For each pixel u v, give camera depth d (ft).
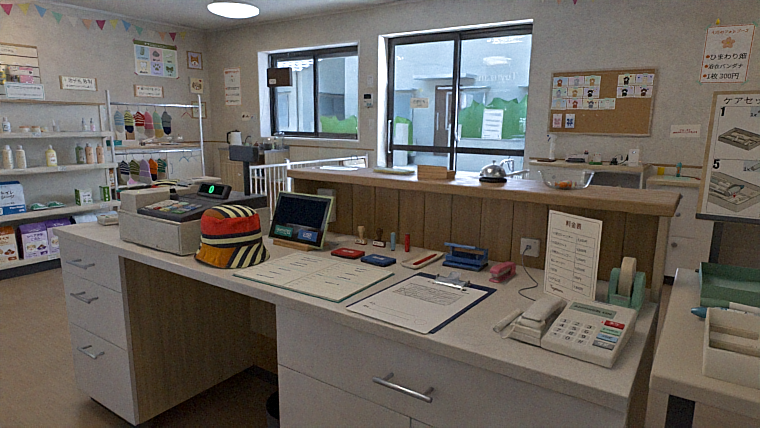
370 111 17.836
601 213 4.175
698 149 12.350
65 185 12.975
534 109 14.508
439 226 5.098
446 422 3.148
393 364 3.324
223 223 4.454
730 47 11.666
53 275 11.846
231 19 19.880
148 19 20.007
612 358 2.694
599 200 3.797
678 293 3.560
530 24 14.795
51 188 12.705
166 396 5.969
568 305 3.261
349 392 3.618
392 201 5.387
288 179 14.707
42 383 7.039
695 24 11.988
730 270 3.913
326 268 4.407
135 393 5.627
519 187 4.350
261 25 20.303
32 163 12.282
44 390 6.860
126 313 5.424
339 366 3.621
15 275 11.667
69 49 17.755
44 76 17.197
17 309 9.729
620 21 12.890
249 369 7.342
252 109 21.393
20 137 11.370
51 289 10.882
